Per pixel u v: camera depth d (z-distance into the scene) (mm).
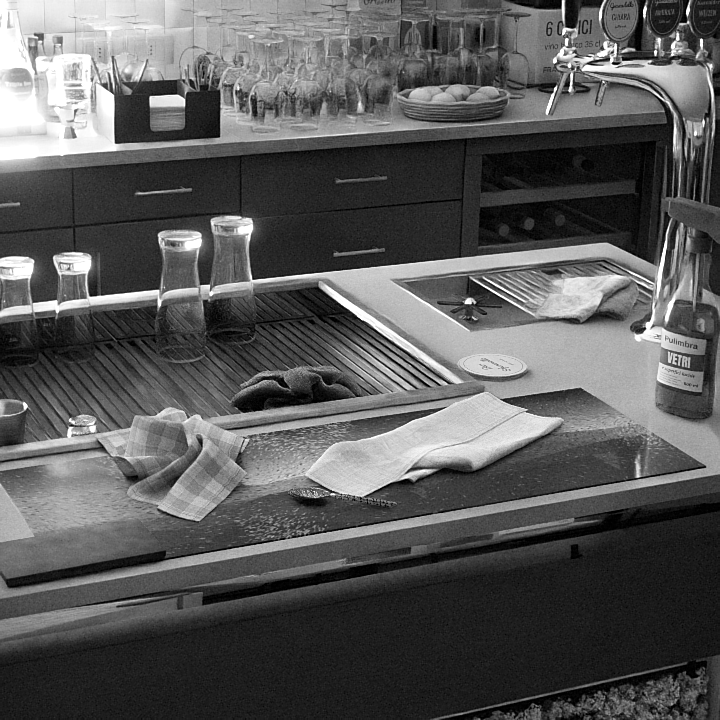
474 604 2206
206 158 3837
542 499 2072
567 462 2174
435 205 4116
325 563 1970
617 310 2714
